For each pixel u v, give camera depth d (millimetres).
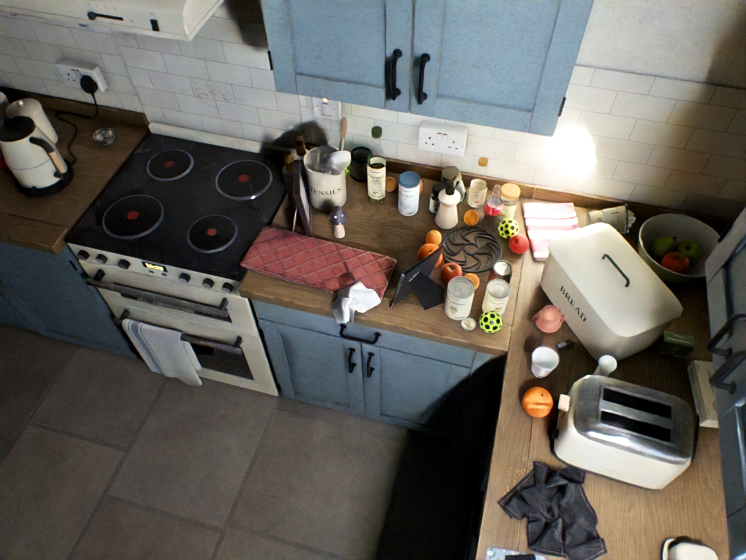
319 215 1920
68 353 2668
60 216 1920
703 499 1374
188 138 2149
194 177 2041
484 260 1805
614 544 1315
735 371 936
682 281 1677
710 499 1374
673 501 1371
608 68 1558
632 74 1546
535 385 1550
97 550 2170
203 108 2053
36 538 2195
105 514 2245
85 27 1911
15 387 2567
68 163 2042
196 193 1994
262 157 2102
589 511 1350
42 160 1897
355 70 1398
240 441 2416
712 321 1064
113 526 2219
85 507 2261
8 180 2021
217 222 1903
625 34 1478
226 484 2311
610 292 1506
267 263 1773
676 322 1667
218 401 2524
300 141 1832
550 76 1267
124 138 2153
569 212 1905
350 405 2285
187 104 2058
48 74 2126
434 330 1653
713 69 1489
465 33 1251
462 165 1942
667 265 1716
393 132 1910
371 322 1683
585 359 1596
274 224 1897
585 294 1518
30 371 2613
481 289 1739
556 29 1184
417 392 2060
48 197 1972
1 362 2642
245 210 1946
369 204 1950
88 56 2006
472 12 1212
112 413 2493
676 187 1787
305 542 2182
